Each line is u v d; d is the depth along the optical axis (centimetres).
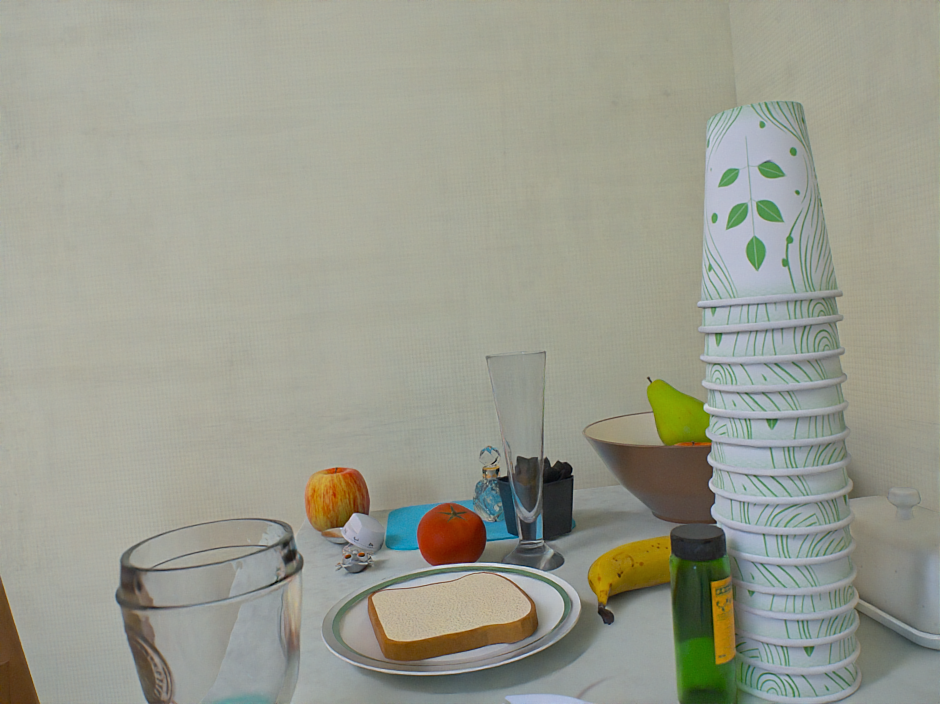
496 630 47.1
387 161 93.0
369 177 92.9
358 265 93.3
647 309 96.5
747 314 38.1
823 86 75.9
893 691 38.5
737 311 38.5
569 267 95.4
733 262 38.6
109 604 92.5
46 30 89.0
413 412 94.6
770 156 37.7
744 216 38.2
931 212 61.6
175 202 91.2
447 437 95.1
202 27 90.5
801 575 37.9
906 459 67.9
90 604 92.3
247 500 93.4
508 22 93.5
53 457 91.2
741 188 38.3
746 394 38.6
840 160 74.3
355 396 93.9
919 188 62.8
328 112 92.2
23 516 91.2
